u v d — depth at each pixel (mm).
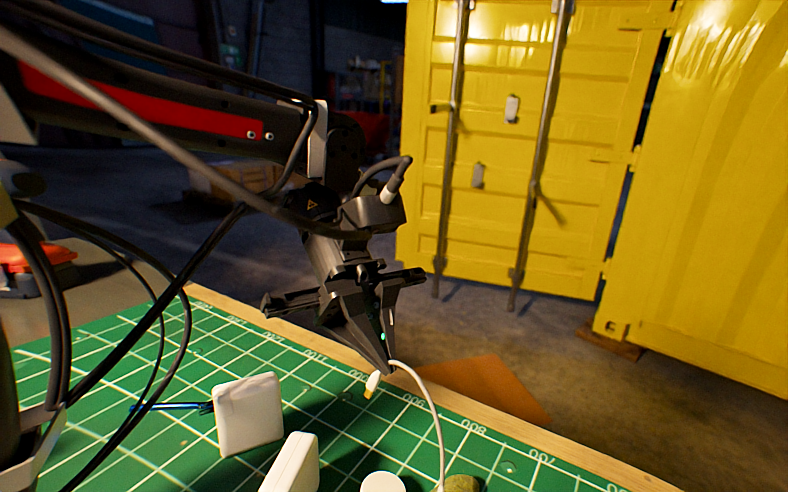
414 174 2369
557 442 579
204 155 6757
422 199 2452
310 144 367
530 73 2077
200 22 7022
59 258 849
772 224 1820
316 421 581
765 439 1877
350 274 392
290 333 773
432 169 2348
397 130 8697
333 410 602
